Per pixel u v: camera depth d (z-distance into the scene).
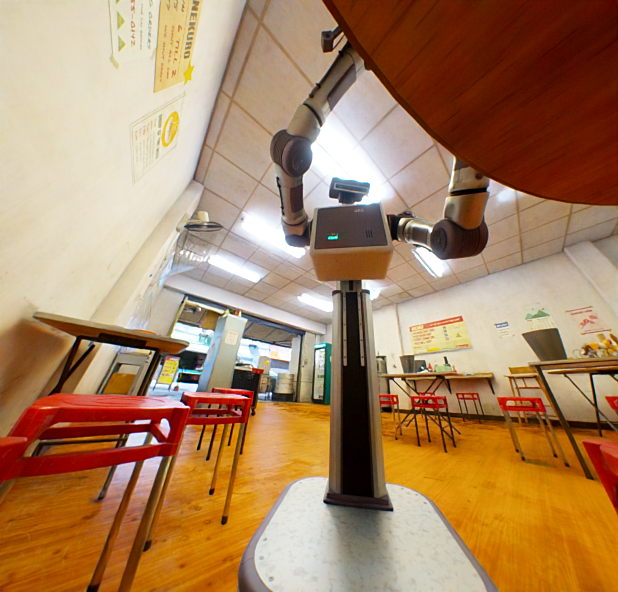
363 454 0.472
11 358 0.697
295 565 0.262
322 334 7.306
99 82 0.538
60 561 0.437
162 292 4.220
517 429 2.296
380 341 5.336
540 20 0.092
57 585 0.384
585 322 2.606
